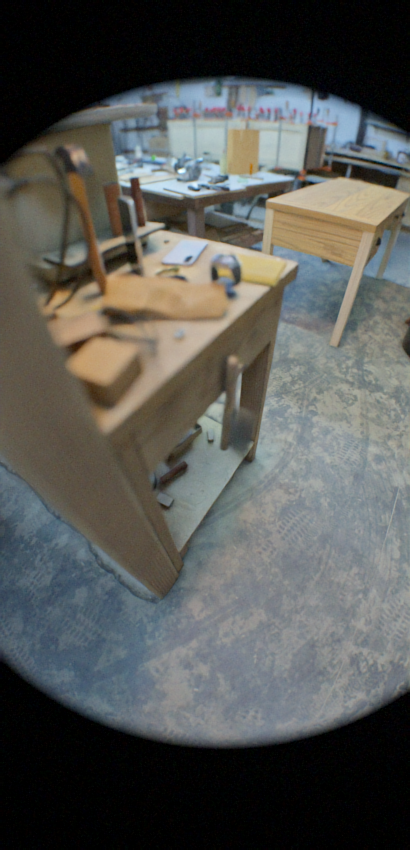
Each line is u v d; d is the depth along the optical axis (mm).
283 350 1869
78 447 327
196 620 918
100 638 868
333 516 1160
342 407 1551
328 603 951
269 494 1222
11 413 237
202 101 4318
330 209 1476
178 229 2391
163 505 1010
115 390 373
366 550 1068
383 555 1054
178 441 570
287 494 1223
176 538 936
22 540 1065
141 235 673
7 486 1215
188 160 1959
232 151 2164
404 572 1008
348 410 1537
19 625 866
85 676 787
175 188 1789
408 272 2800
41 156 481
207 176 2178
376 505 1189
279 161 2924
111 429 366
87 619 903
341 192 1839
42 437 277
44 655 813
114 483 421
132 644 863
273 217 1599
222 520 1147
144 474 508
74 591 959
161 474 1089
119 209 565
